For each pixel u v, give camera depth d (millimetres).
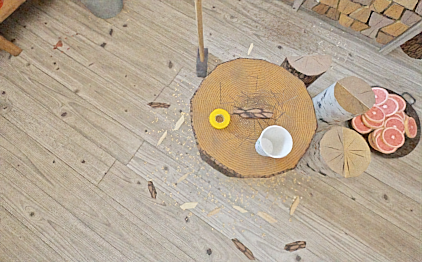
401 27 969
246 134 573
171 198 917
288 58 780
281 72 629
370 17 1060
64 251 856
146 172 948
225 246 863
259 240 870
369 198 918
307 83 836
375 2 942
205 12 1209
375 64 1113
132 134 999
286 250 855
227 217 895
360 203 912
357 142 688
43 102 1045
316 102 861
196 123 582
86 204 909
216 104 598
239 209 898
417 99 1055
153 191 920
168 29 1174
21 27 1176
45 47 1138
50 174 945
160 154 972
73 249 859
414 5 869
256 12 1210
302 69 766
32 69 1099
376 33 1063
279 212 901
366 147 684
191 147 982
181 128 1009
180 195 920
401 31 983
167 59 1118
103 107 1038
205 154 562
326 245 865
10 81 1079
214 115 570
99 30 1171
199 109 594
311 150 740
